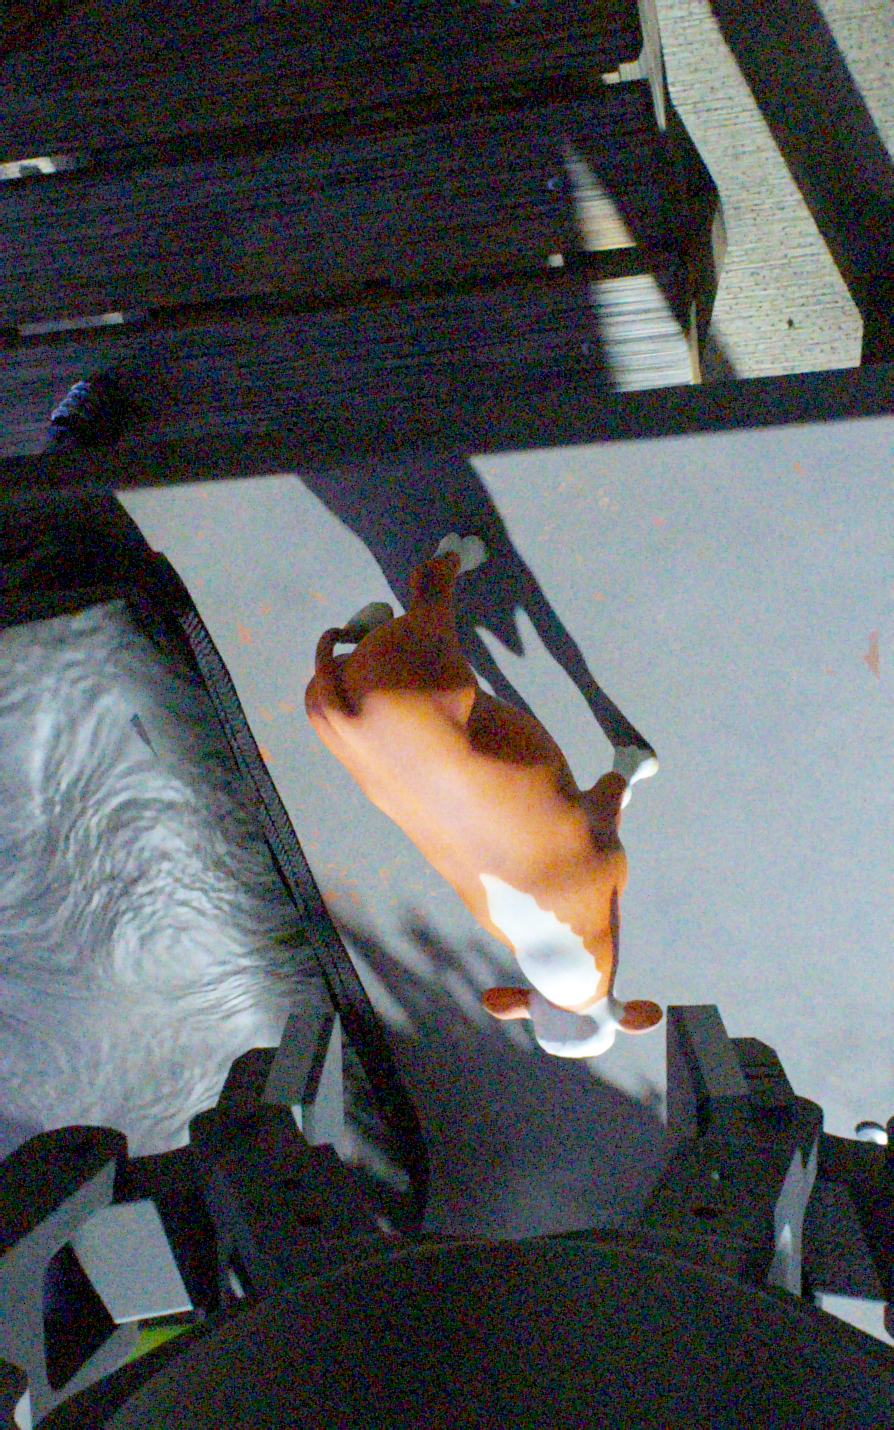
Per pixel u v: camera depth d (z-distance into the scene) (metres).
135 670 0.463
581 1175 0.595
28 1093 0.547
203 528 0.465
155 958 0.506
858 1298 0.202
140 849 0.487
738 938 0.515
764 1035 0.537
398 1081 0.582
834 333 1.019
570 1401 0.102
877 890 0.493
